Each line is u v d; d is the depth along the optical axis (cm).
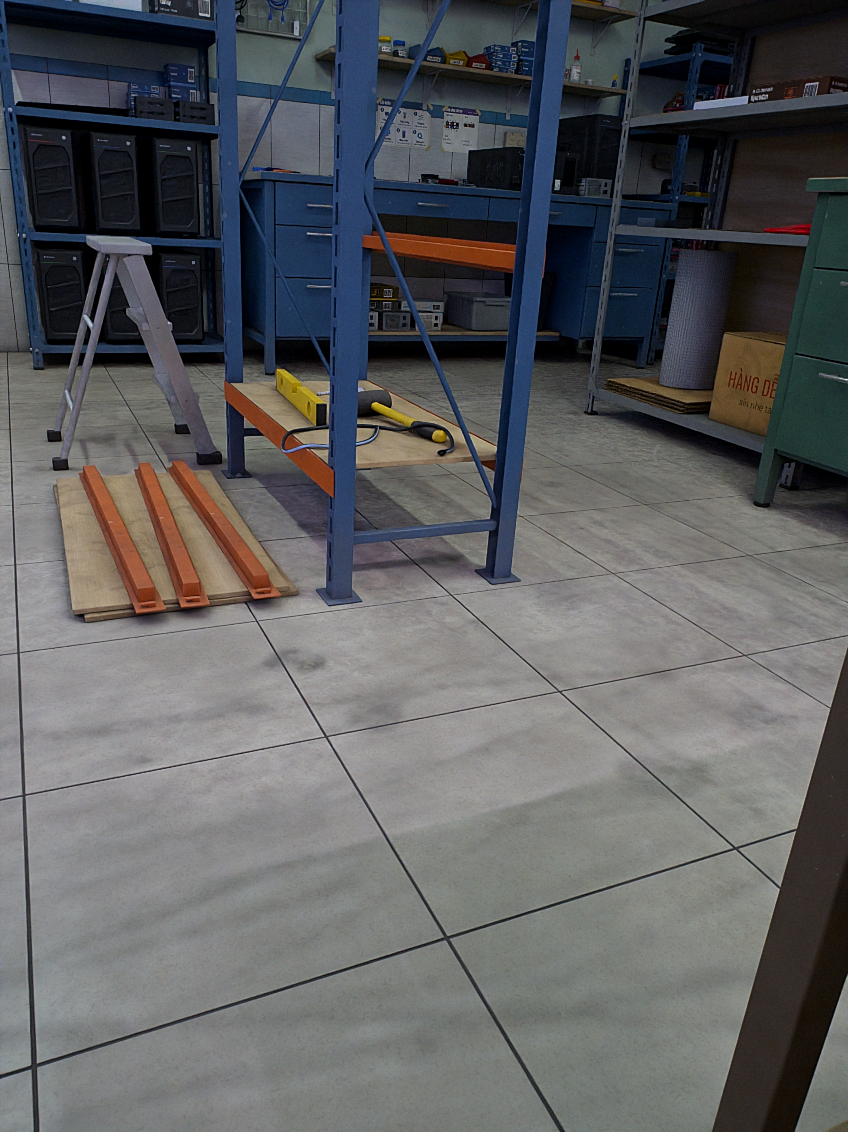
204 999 81.3
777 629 166.2
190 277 385.0
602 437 312.0
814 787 40.6
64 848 99.1
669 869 101.9
